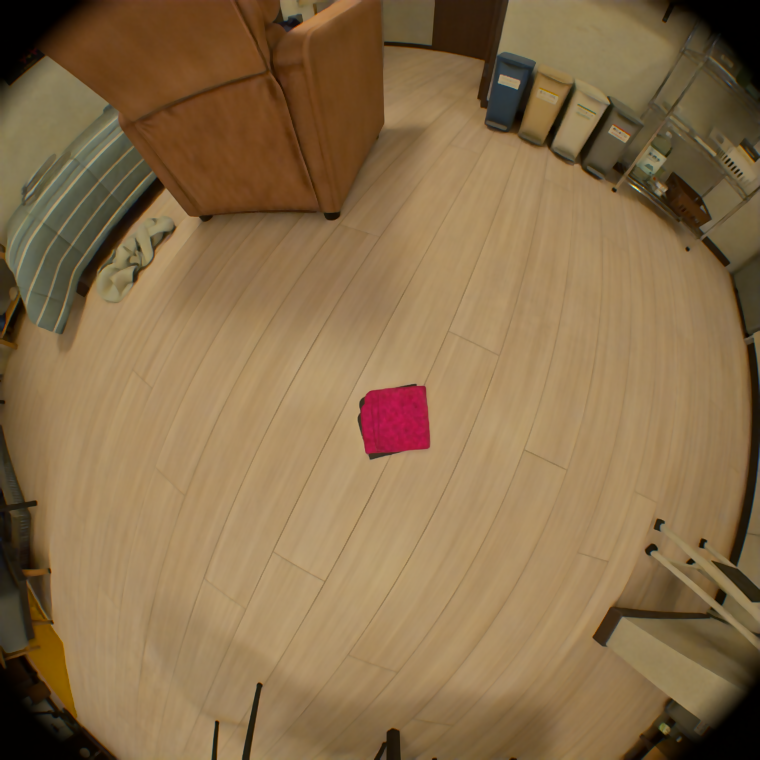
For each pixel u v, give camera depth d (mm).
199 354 655
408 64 1247
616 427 568
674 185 672
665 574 429
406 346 639
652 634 258
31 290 446
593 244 717
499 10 424
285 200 647
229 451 590
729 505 439
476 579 500
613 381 598
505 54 563
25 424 625
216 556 524
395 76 1140
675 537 373
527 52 559
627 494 519
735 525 406
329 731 363
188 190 591
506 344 633
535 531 520
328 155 496
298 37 222
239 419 609
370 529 542
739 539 362
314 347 646
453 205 753
